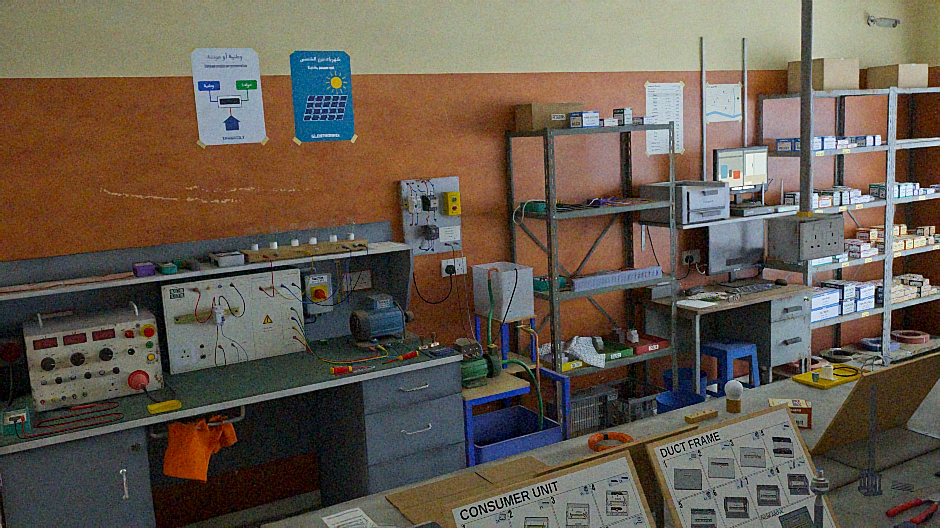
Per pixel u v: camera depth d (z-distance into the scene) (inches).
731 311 202.94
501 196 174.08
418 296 166.81
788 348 196.69
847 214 231.72
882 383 88.99
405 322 159.85
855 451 93.45
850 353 224.88
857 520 77.57
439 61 163.47
